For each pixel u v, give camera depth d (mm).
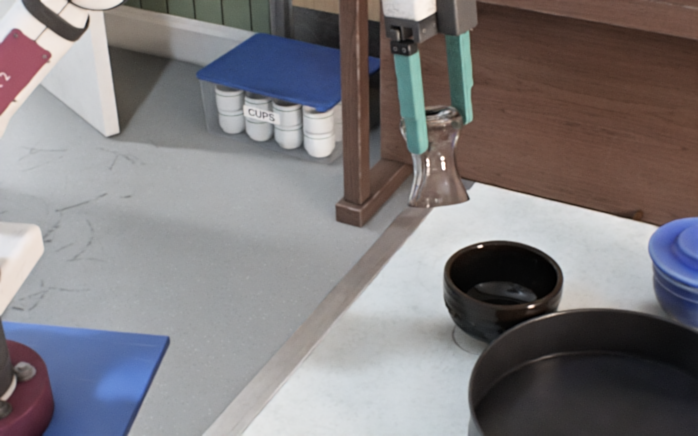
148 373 1318
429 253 1326
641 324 1132
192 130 3140
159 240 2688
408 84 1017
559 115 2594
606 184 2624
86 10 996
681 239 1182
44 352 1353
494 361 1107
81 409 1268
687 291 1152
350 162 2657
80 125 3177
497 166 2740
